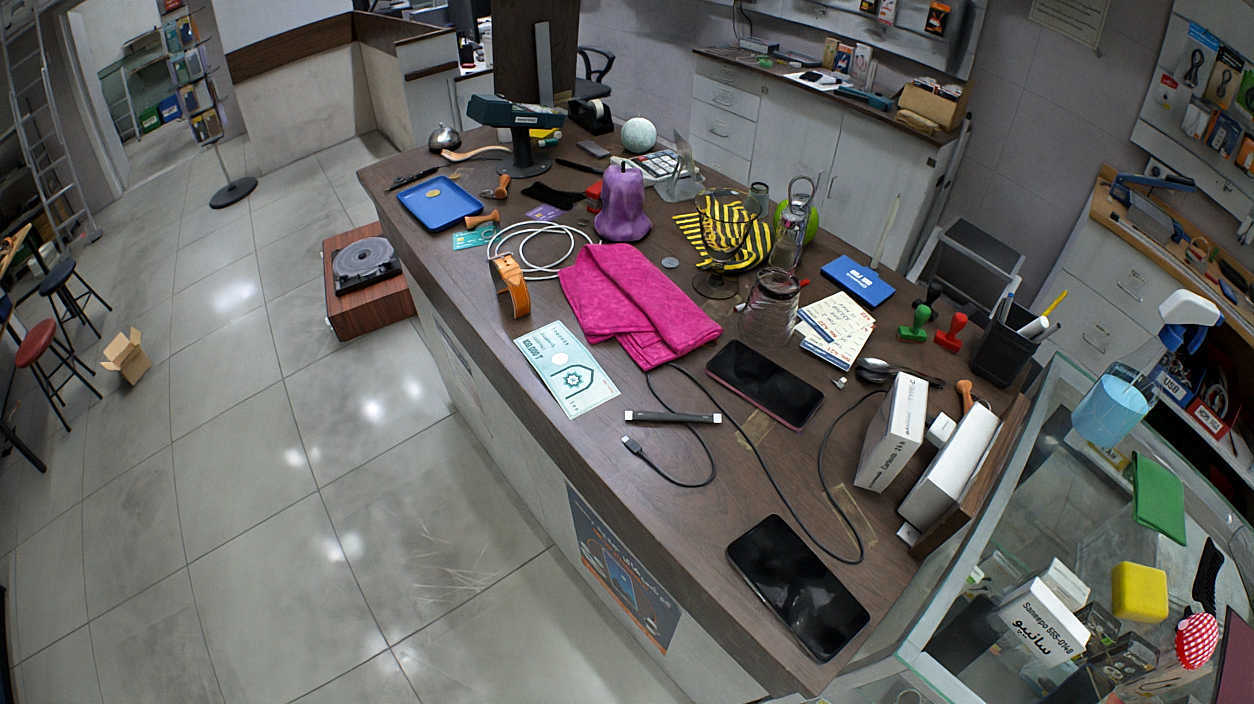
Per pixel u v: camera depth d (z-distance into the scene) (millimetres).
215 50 3234
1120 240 1053
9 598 718
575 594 1236
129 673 790
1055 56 1271
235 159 3434
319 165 3153
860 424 573
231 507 1309
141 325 1927
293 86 2919
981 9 1407
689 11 2584
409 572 1245
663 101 3132
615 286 709
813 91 1814
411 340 1904
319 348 1857
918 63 1763
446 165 1050
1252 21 491
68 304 1884
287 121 3036
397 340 1902
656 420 571
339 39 2939
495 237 834
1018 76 1439
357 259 1973
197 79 2182
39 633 705
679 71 2891
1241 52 594
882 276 787
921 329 674
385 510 1380
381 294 1871
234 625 1028
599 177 1000
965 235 1764
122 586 994
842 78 1954
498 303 720
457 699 1003
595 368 627
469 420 1534
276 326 1945
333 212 2643
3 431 964
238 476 1398
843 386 610
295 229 2526
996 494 447
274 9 2482
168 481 1332
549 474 926
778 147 2118
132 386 1630
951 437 478
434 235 849
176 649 914
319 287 2141
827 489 507
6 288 2143
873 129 1709
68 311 1898
